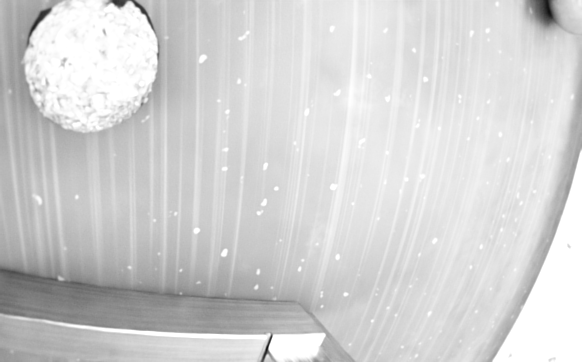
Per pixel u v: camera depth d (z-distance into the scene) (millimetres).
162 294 175
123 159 148
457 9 207
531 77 267
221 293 192
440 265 279
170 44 142
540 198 336
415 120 217
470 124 244
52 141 131
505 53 241
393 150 216
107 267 158
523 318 414
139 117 146
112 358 138
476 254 302
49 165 133
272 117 175
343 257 225
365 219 223
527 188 314
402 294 267
